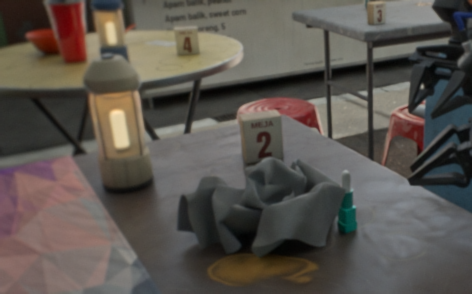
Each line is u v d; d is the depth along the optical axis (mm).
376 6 2299
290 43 4196
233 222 761
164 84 1613
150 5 3630
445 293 684
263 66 4139
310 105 2371
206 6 3810
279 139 1049
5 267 745
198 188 837
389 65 4936
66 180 988
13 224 849
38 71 1690
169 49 1944
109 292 693
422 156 802
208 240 784
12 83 1572
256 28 4031
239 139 1160
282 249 779
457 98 899
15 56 1876
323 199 768
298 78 4584
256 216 763
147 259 760
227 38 2104
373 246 783
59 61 1803
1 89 1542
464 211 871
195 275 725
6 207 899
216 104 3984
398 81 4467
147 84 1586
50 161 1065
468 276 716
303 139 1156
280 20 4105
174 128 3547
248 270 733
